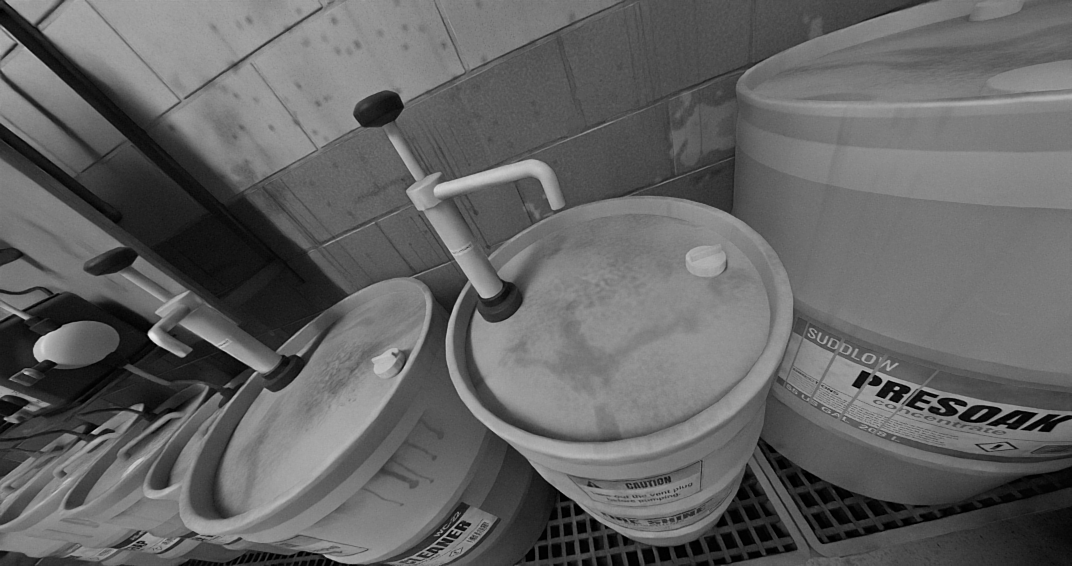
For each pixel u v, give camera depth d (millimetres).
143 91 514
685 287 367
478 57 538
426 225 746
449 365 371
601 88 587
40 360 411
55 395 417
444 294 892
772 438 668
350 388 455
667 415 258
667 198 497
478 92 575
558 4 498
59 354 417
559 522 748
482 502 526
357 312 676
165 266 526
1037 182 188
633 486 278
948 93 258
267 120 568
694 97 608
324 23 485
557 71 563
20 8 424
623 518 419
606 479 271
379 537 400
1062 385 247
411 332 519
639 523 429
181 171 600
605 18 515
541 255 566
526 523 659
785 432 609
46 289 475
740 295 326
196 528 304
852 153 272
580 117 617
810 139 305
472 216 742
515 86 574
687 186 735
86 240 438
